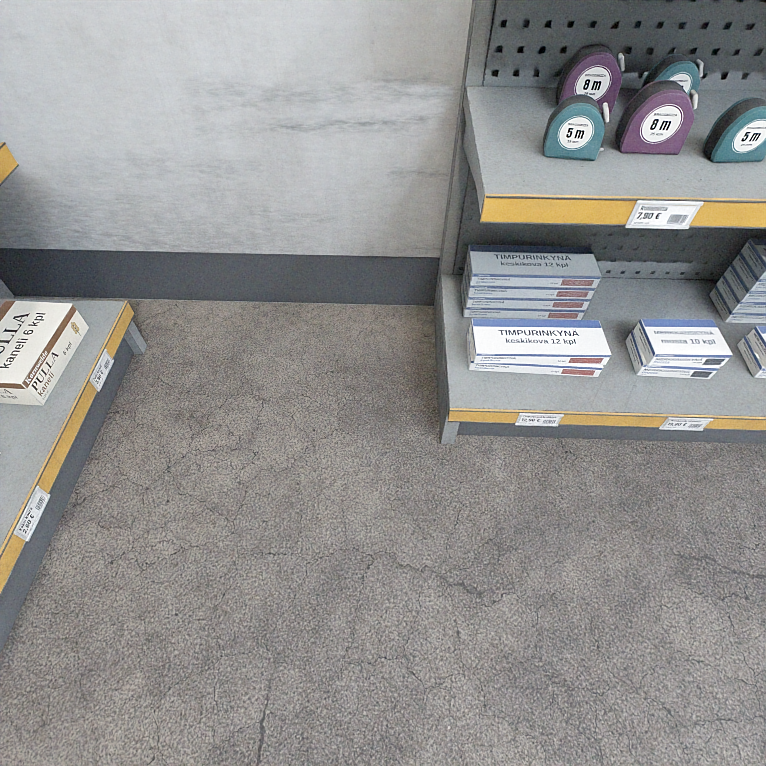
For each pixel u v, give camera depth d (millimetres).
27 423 872
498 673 766
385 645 790
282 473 976
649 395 908
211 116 897
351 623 809
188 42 803
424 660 777
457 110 874
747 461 991
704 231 1002
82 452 974
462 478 969
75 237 1128
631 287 1088
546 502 938
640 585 845
